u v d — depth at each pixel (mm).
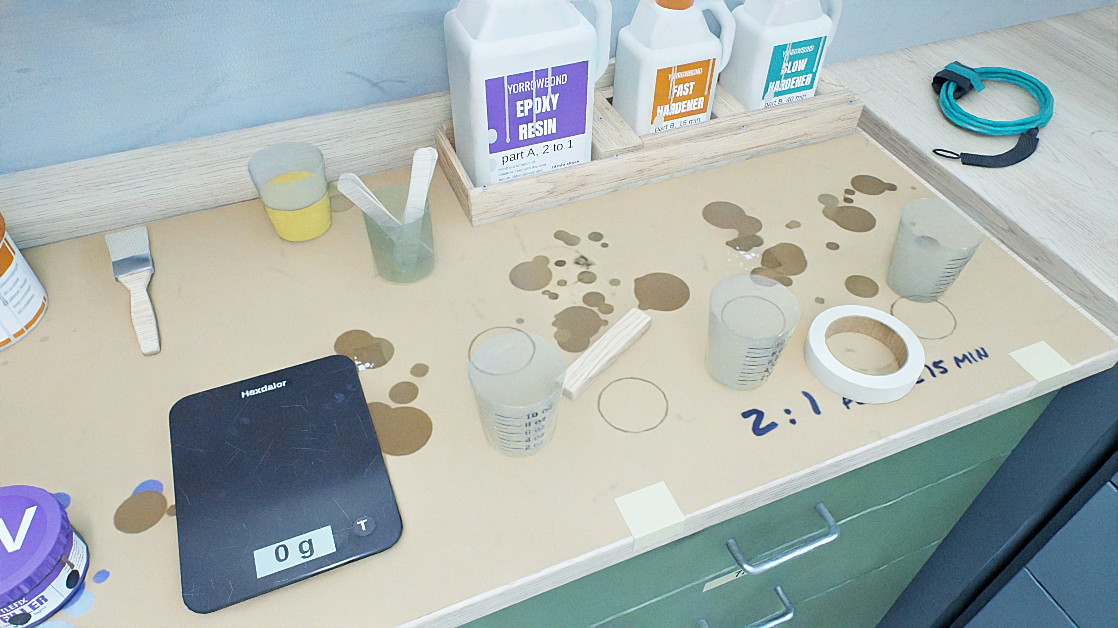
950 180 1016
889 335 782
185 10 799
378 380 749
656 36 884
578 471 681
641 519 648
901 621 1387
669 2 876
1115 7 1373
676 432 712
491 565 618
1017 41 1274
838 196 969
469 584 607
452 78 876
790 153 1034
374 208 787
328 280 846
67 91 807
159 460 681
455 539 633
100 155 865
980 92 1156
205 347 775
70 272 848
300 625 582
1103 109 1127
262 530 616
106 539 628
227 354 769
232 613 587
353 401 708
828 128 1041
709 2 906
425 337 789
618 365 768
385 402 730
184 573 590
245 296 826
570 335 795
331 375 729
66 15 760
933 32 1255
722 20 932
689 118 968
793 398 742
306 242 890
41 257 864
